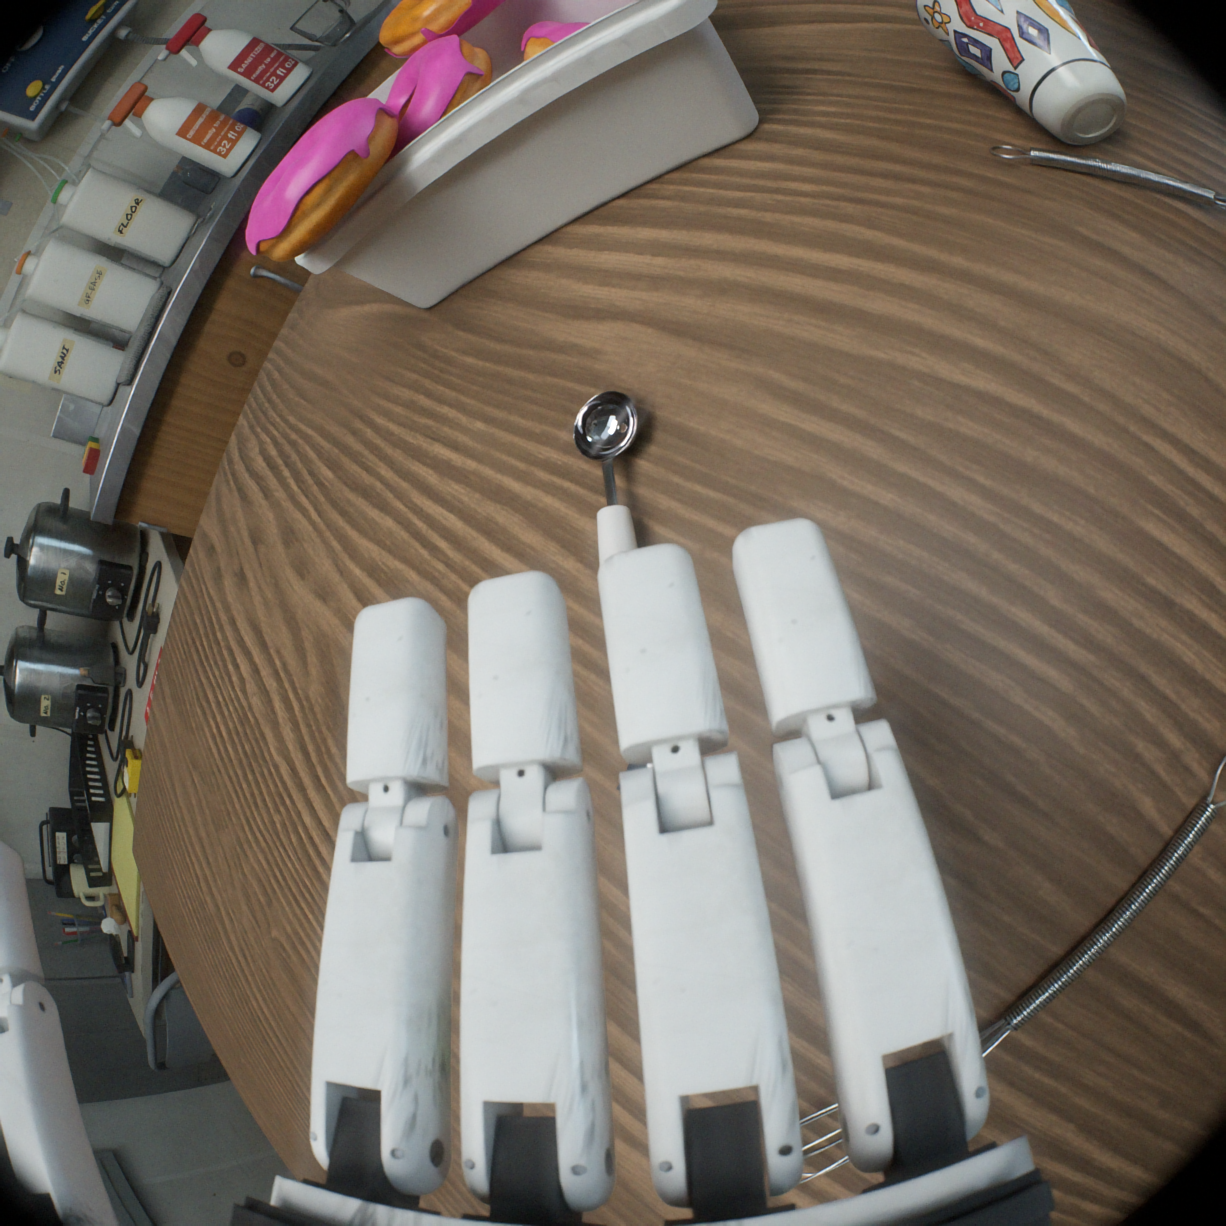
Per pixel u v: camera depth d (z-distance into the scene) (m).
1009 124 0.156
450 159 0.221
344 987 0.058
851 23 0.204
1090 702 0.137
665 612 0.080
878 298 0.192
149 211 0.609
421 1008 0.057
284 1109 0.346
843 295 0.200
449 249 0.293
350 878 0.068
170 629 0.548
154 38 0.451
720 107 0.212
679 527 0.226
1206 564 0.116
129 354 0.651
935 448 0.176
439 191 0.248
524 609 0.085
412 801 0.078
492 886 0.065
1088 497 0.144
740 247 0.228
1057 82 0.107
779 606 0.078
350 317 0.413
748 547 0.083
